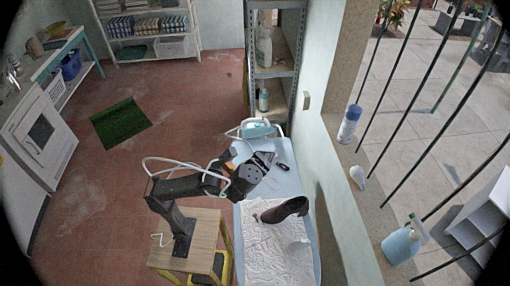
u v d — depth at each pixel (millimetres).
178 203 2092
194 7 3525
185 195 684
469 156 2410
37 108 1910
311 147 1506
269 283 914
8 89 1696
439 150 2484
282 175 1278
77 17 3401
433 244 1779
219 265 1511
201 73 3576
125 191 2168
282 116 2042
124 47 3787
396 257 717
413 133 2672
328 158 1211
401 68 3684
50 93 2491
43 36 2790
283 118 2024
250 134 1462
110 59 3964
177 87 3328
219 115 2909
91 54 3219
